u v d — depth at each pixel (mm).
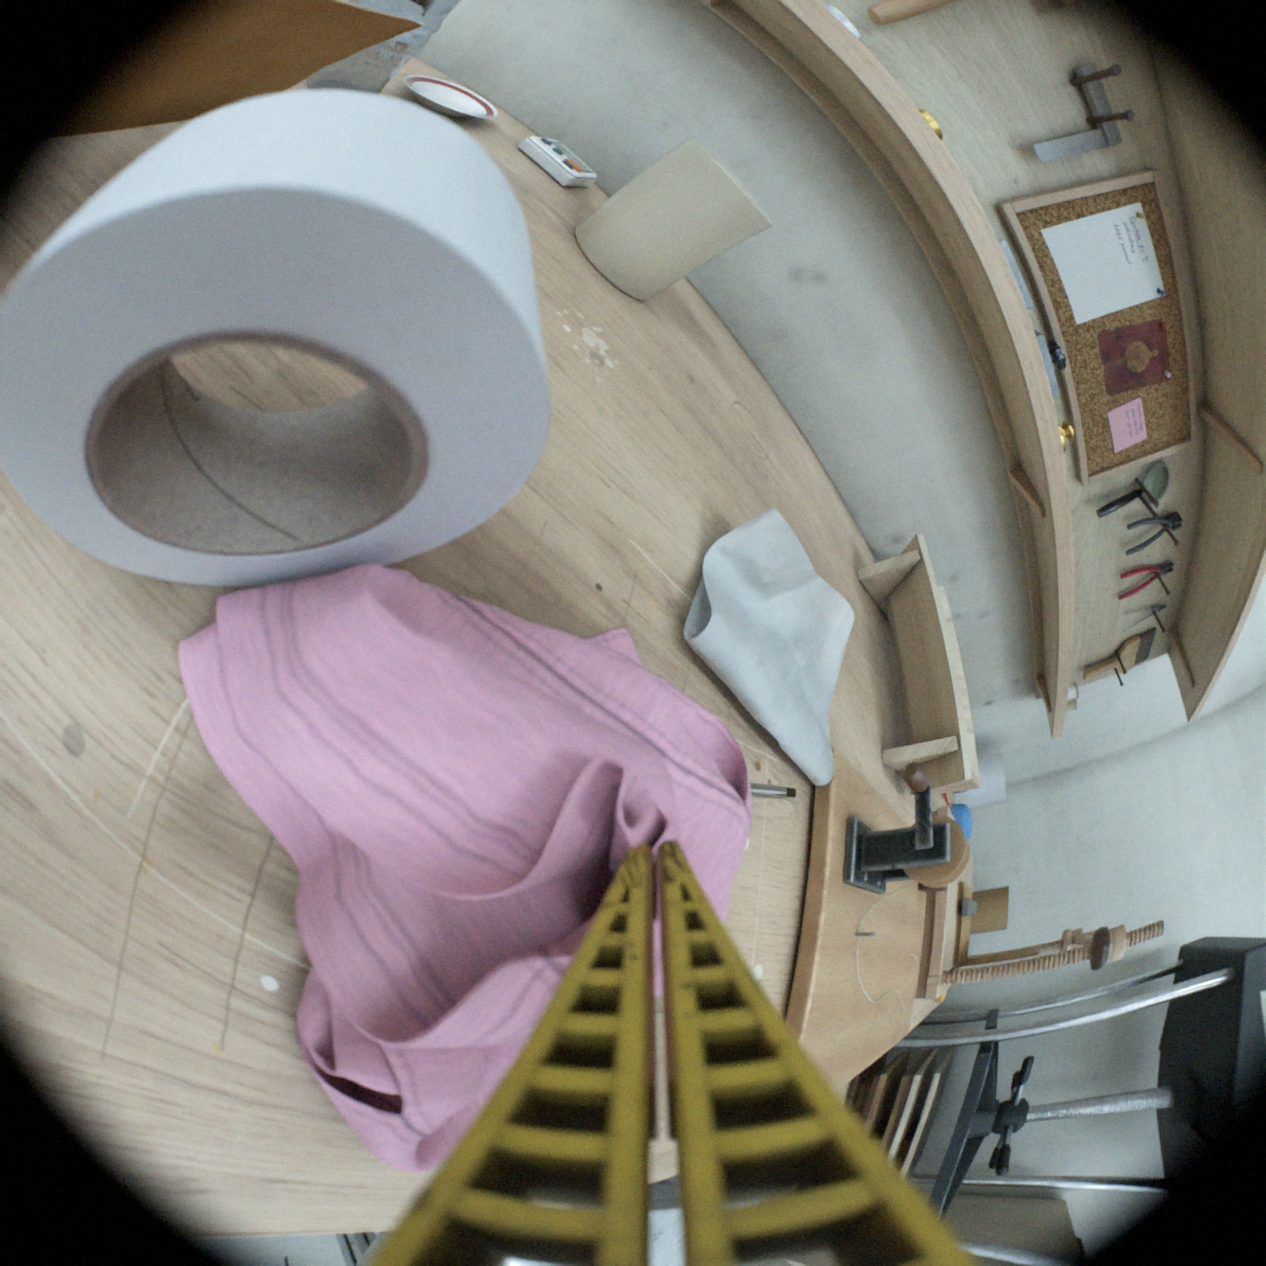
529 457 81
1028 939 985
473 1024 62
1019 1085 441
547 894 97
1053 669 684
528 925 91
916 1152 445
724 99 256
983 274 262
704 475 310
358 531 89
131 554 54
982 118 162
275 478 85
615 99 269
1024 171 192
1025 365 307
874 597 613
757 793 208
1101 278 236
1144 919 638
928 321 415
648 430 271
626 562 220
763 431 447
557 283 244
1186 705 534
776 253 405
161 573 67
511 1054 86
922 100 177
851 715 415
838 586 490
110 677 55
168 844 57
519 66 221
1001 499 573
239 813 77
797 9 95
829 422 567
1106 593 606
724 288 455
